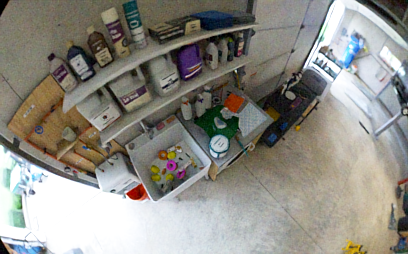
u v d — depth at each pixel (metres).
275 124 1.711
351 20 2.530
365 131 2.222
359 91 3.103
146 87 0.693
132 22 0.424
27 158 0.330
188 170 1.321
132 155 1.093
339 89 2.976
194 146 1.246
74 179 0.758
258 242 1.336
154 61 0.603
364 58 2.957
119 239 1.252
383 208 1.138
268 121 1.239
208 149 1.092
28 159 0.337
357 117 2.450
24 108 0.272
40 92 0.333
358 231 1.099
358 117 2.453
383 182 1.463
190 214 1.546
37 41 0.196
